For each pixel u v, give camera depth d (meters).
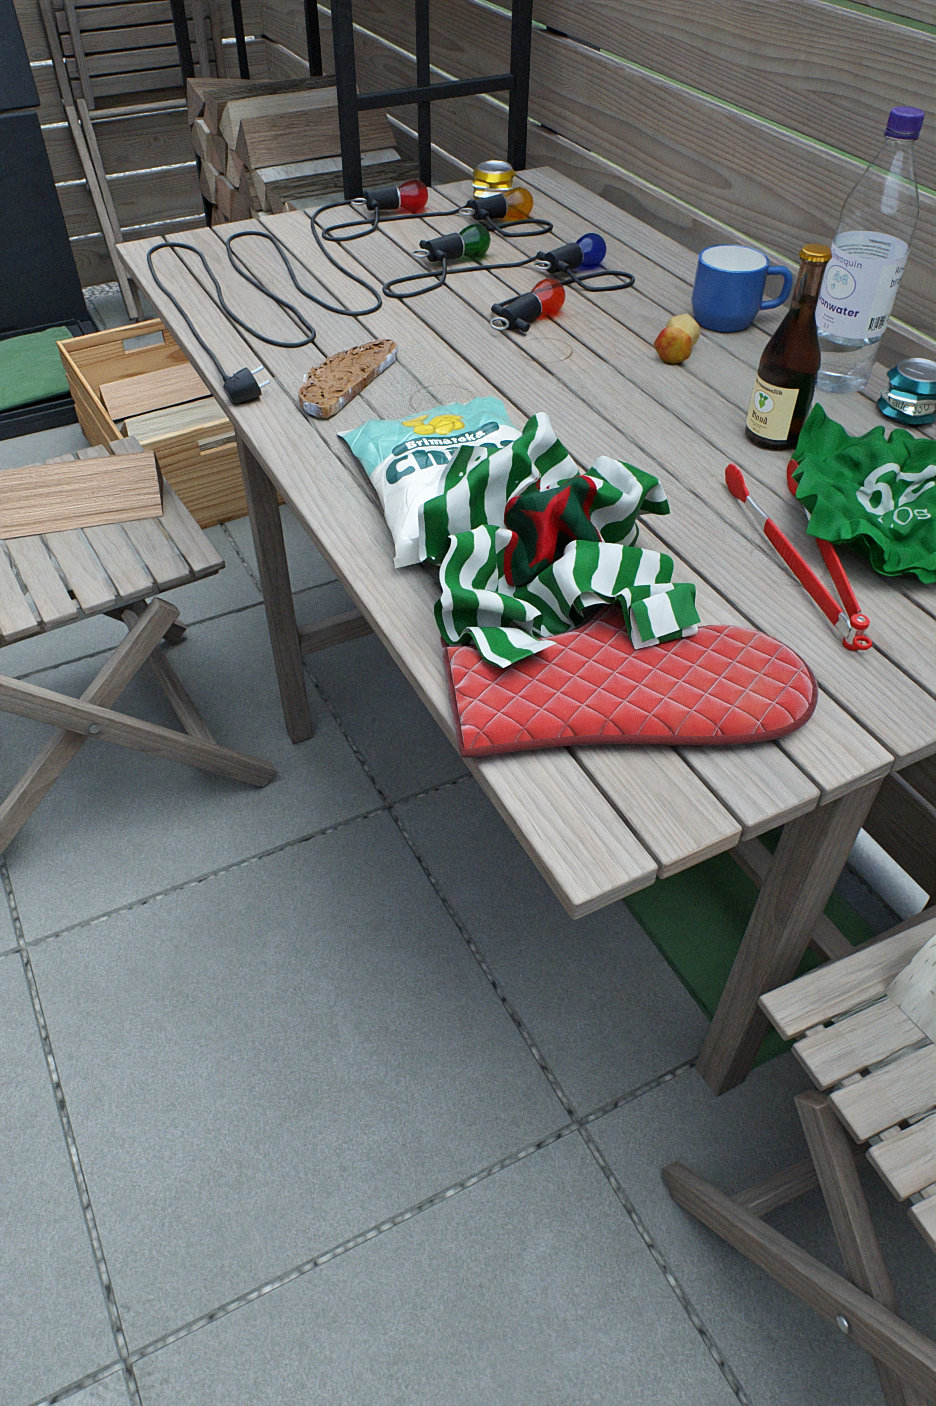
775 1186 1.170
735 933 1.529
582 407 1.171
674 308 1.354
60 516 1.474
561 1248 1.229
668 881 1.591
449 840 1.661
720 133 1.409
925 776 1.461
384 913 1.563
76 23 2.545
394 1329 1.168
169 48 2.700
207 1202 1.265
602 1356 1.149
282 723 1.842
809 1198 1.271
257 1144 1.316
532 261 1.433
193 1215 1.254
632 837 0.743
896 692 0.846
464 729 0.782
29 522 1.467
